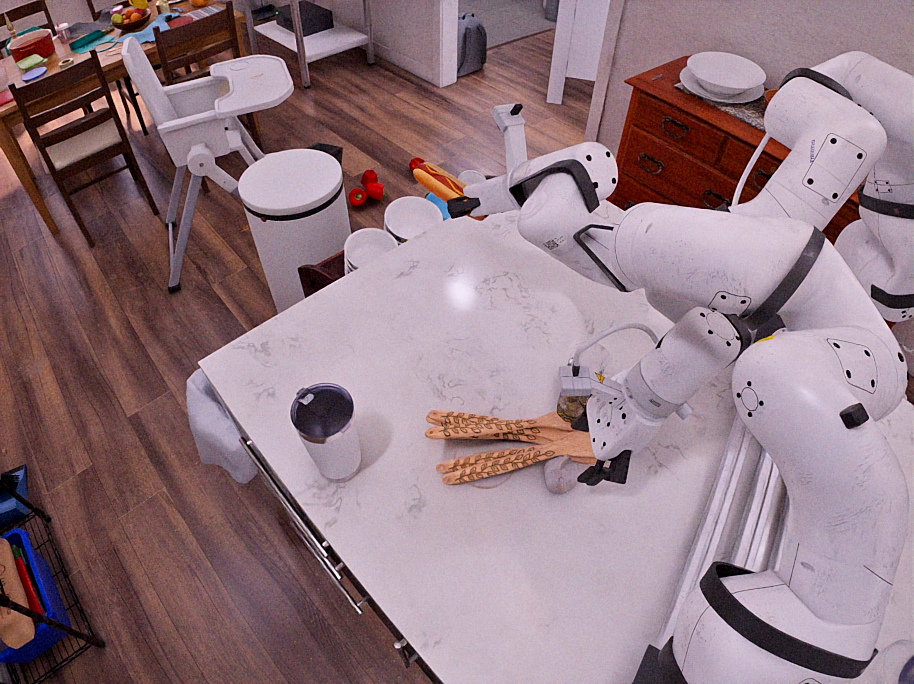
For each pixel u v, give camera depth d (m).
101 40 2.506
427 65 3.623
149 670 1.425
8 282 2.402
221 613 1.549
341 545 0.805
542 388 0.995
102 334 2.209
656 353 0.646
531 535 0.825
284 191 1.709
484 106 3.476
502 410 0.964
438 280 1.159
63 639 1.449
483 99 3.538
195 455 1.878
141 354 2.149
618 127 2.769
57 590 1.459
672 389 0.637
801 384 0.338
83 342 2.179
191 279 2.425
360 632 1.541
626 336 1.078
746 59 2.032
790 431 0.343
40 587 1.312
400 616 0.744
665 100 1.959
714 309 0.448
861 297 0.424
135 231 2.638
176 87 2.105
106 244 2.576
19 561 1.333
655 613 0.752
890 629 0.724
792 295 0.433
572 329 1.085
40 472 1.794
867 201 0.711
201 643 1.489
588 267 0.675
